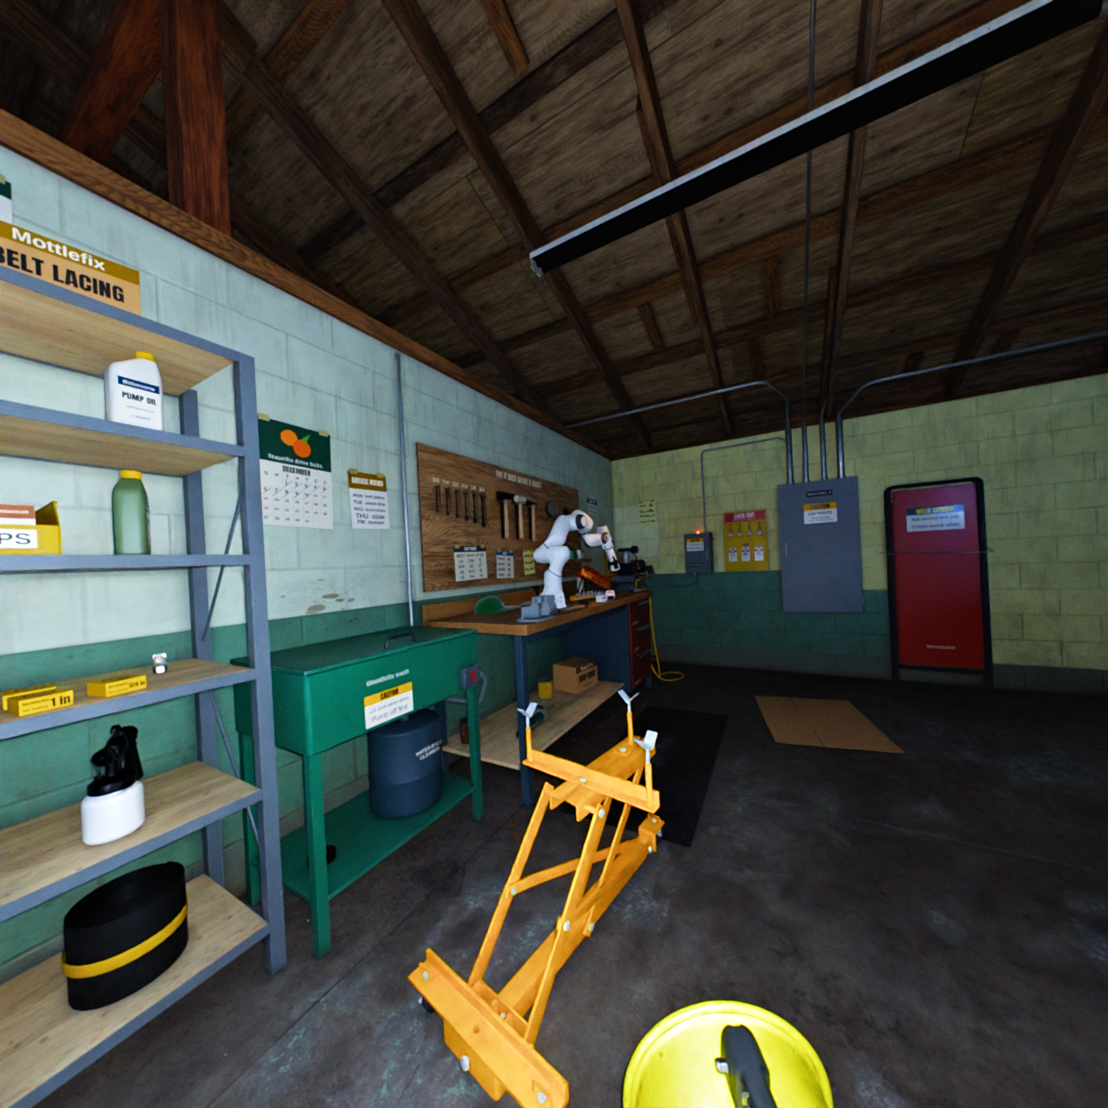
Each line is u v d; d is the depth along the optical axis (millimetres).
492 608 2474
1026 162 2067
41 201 1157
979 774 2063
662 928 1288
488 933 1106
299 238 2909
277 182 2573
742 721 2857
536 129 2185
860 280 2761
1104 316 2815
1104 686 2984
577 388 4027
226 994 1147
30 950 1091
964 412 3311
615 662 3294
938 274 2630
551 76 1956
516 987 1046
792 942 1221
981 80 1847
